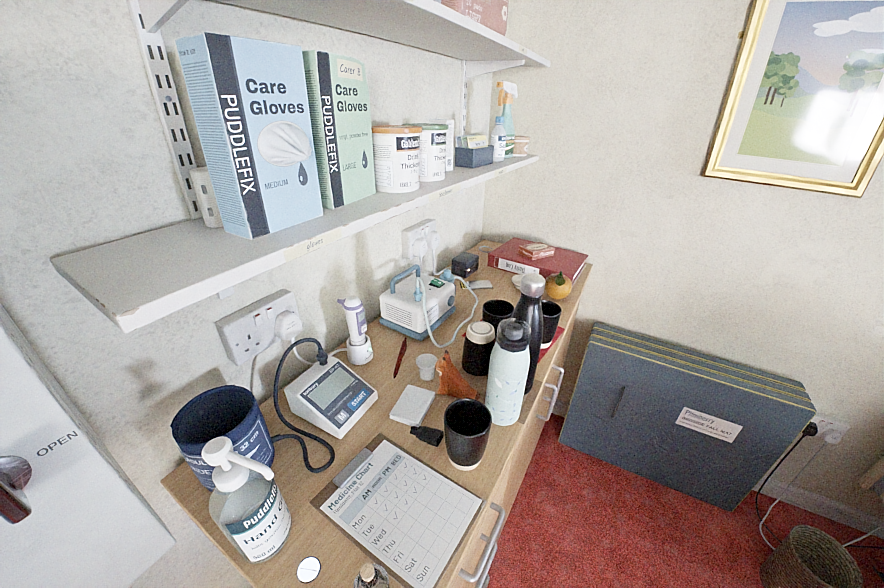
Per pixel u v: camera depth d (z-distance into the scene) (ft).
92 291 0.912
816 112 2.660
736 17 2.686
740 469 3.786
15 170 0.994
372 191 1.951
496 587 3.445
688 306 3.921
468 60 3.238
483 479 1.739
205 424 1.682
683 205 3.524
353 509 1.561
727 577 3.470
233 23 1.461
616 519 4.089
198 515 1.489
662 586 3.425
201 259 1.126
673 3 2.858
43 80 0.994
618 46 3.214
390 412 2.059
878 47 2.308
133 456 1.543
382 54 2.341
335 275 2.540
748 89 2.836
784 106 2.755
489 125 4.217
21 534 0.651
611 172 3.755
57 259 1.100
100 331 1.322
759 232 3.262
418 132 1.907
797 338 3.451
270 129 1.229
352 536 1.457
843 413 3.486
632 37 3.125
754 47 2.682
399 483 1.691
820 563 3.201
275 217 1.361
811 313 3.294
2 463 0.598
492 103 4.081
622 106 3.426
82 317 1.256
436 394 2.264
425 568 1.354
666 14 2.918
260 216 1.299
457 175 2.559
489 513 2.172
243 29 1.507
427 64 2.820
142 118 1.270
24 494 0.622
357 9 1.536
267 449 1.695
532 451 4.210
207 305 1.724
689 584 3.430
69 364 1.248
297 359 2.404
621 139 3.563
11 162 0.981
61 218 1.130
